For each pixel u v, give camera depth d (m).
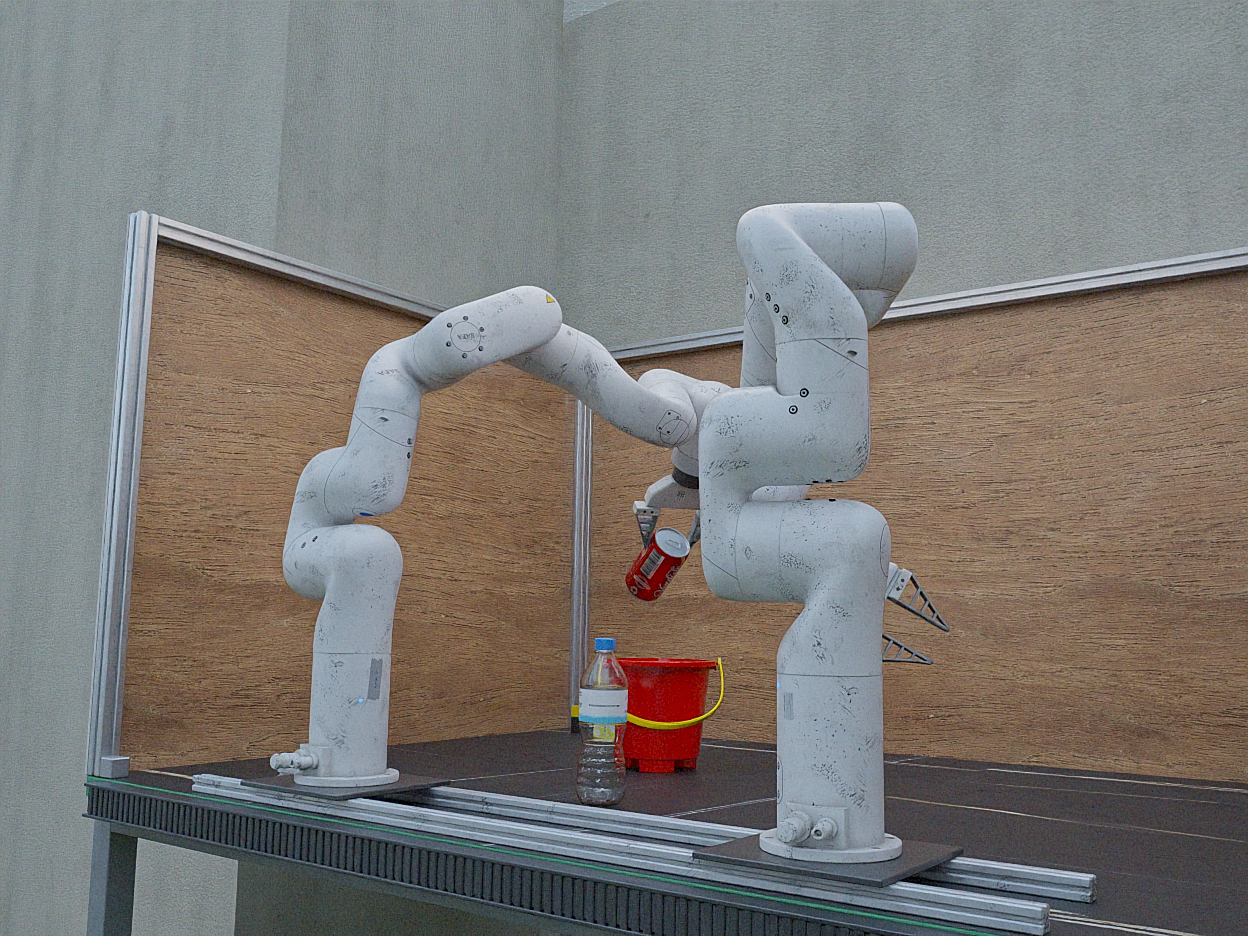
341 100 2.408
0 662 2.771
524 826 1.163
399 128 2.529
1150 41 2.060
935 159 2.296
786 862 0.973
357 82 2.445
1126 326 1.900
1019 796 1.553
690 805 1.436
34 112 3.021
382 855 1.201
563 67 2.980
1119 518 1.871
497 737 2.222
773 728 2.196
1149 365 1.872
